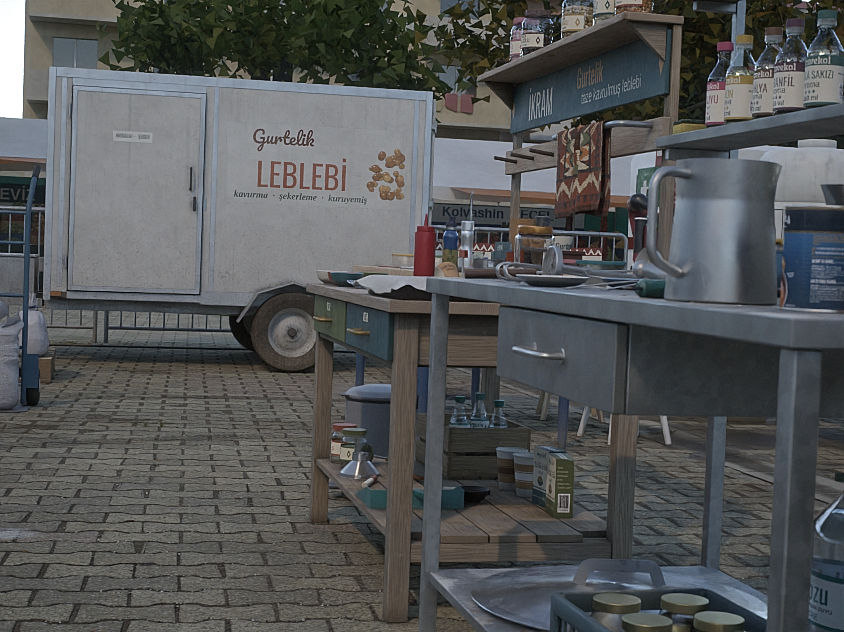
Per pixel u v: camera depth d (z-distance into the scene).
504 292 2.212
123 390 7.952
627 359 1.770
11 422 6.378
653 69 3.303
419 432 4.296
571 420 7.331
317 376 4.291
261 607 3.274
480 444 4.012
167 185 9.355
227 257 9.494
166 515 4.334
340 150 9.628
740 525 4.548
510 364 2.210
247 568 3.663
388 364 3.256
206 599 3.326
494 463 4.027
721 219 1.632
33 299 8.241
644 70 3.358
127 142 9.281
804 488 1.313
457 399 4.146
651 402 1.776
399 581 3.174
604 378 1.797
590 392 1.847
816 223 1.474
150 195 9.333
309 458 5.633
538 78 4.182
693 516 4.697
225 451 5.734
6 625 3.036
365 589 3.493
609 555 3.291
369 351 3.389
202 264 9.459
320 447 4.305
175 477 5.054
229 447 5.856
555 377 1.990
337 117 9.612
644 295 1.767
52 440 5.857
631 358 1.766
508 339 2.225
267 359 9.426
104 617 3.134
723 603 2.067
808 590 1.320
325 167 9.611
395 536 3.166
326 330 4.042
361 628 3.122
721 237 1.631
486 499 3.695
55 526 4.102
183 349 11.207
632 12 3.191
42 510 4.335
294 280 9.605
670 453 6.205
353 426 4.214
